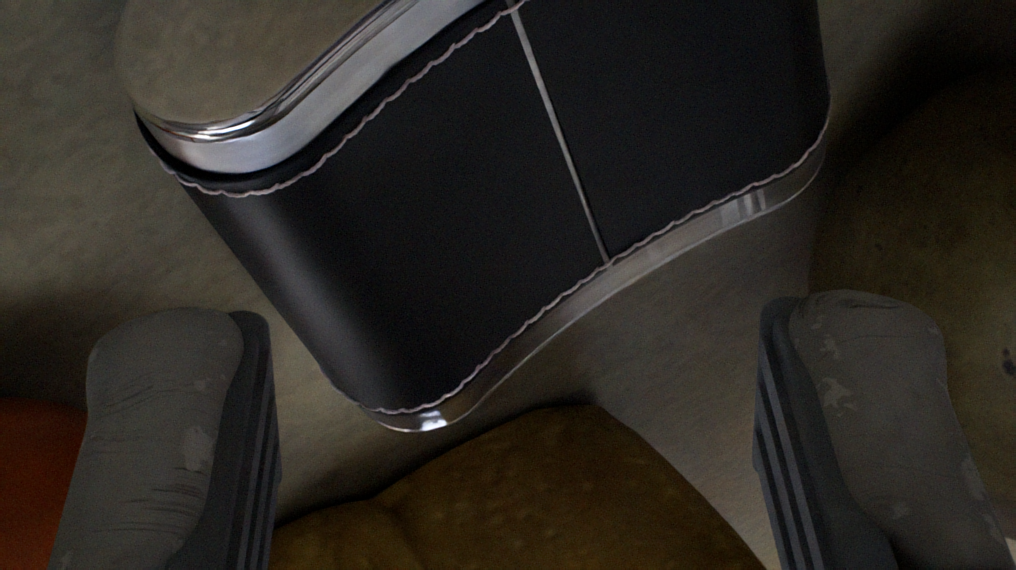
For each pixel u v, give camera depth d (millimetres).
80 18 210
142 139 232
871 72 318
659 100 237
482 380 268
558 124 232
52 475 237
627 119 237
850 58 311
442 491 336
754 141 255
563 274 260
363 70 200
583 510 337
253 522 153
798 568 151
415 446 337
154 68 198
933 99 313
